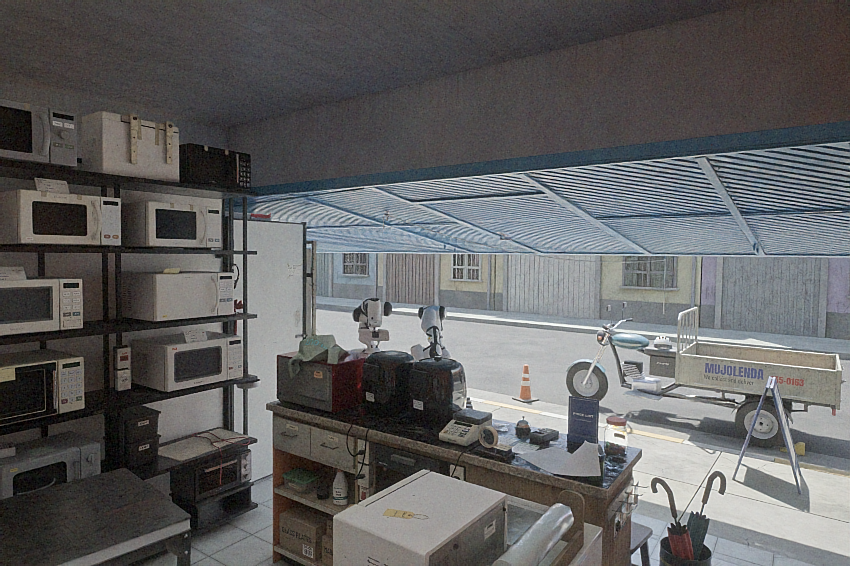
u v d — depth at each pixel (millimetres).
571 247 4907
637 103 3756
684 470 4811
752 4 3327
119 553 2042
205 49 4182
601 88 3905
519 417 6335
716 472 2641
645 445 5440
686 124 3571
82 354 3360
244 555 3372
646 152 2342
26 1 3413
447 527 1554
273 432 3232
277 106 5777
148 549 2122
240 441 3815
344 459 2905
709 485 2673
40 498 2386
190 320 3440
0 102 2580
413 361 3077
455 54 4222
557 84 4106
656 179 2697
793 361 6083
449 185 3242
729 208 3003
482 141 4520
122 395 3230
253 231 4326
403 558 1459
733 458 5115
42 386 2777
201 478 3582
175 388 3348
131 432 3306
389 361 2977
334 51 4189
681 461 5023
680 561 2574
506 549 1789
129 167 3124
